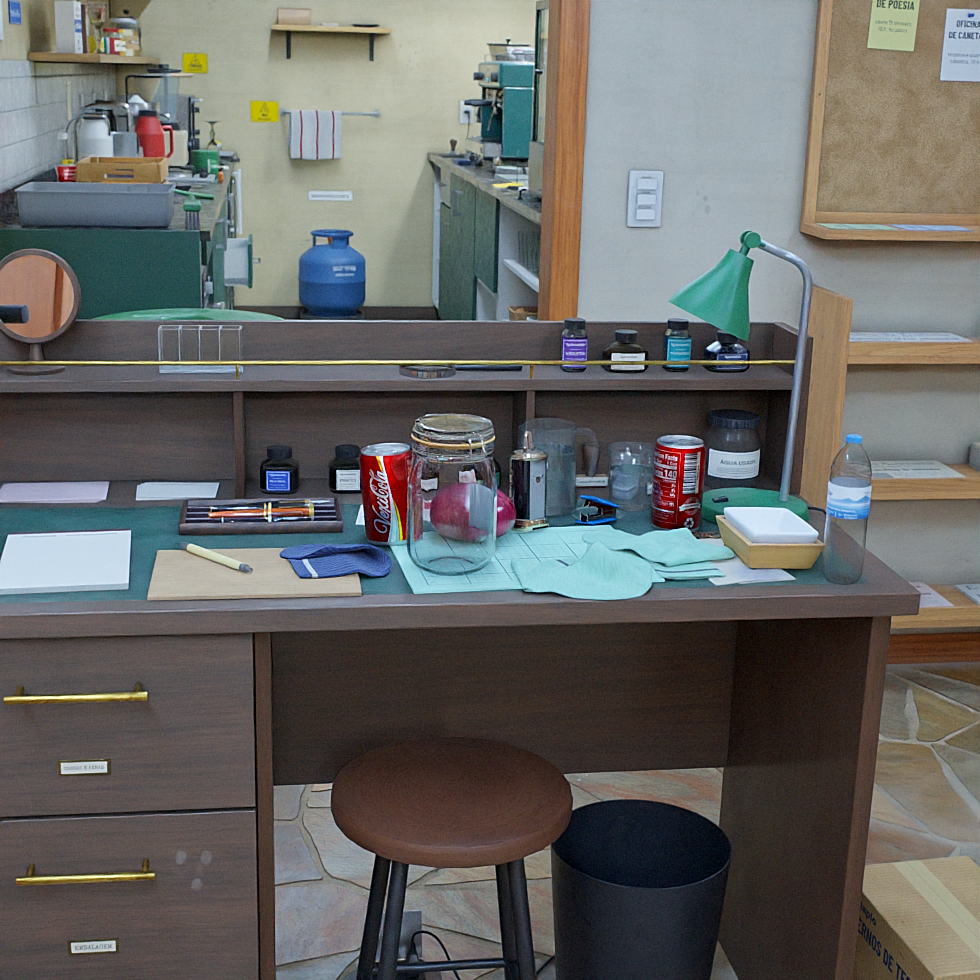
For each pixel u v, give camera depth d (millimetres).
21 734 1659
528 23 8050
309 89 7983
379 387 2026
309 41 7916
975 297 3398
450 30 8003
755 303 3328
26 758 1667
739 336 1926
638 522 1999
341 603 1667
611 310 3286
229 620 1645
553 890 2138
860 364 3403
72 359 2074
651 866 2275
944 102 3244
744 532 1822
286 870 2612
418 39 7992
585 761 2336
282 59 7922
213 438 2132
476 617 1685
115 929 1740
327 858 2656
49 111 5426
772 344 2212
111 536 1853
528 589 1719
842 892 1895
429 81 8060
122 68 7820
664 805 2251
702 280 1939
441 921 2470
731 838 2356
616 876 2282
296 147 7967
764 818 2195
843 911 1898
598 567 1755
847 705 1871
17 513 1962
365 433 2161
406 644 2240
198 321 2084
